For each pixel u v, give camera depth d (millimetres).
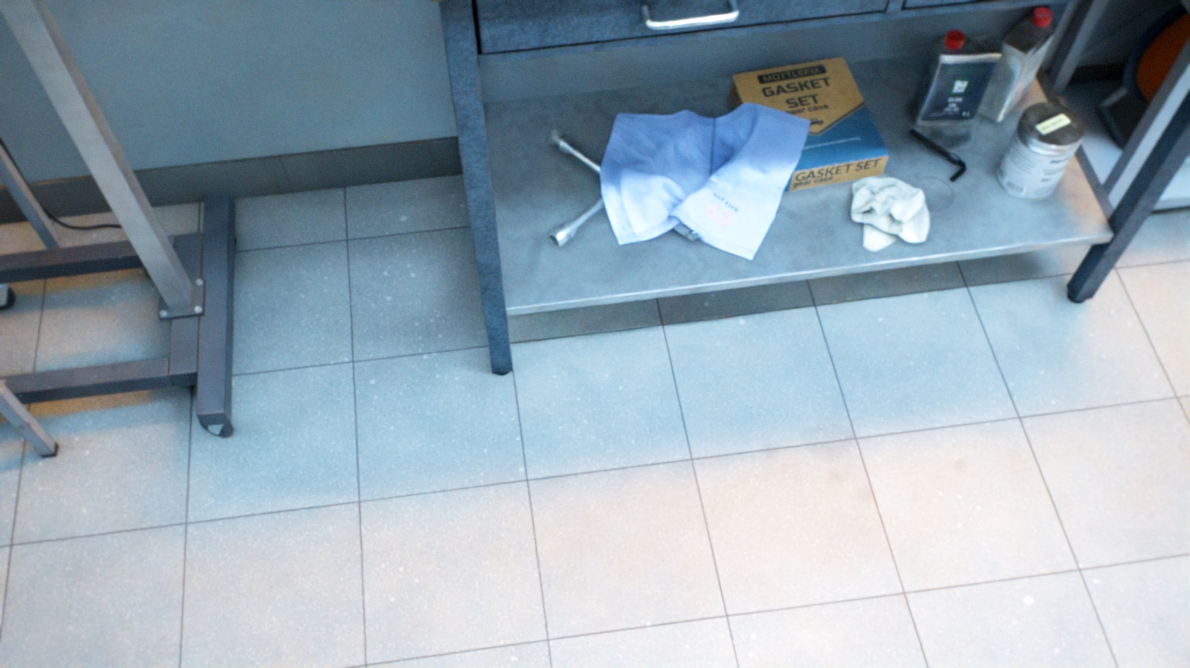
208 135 2057
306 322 2045
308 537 1823
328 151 2124
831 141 1912
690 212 1862
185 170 2114
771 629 1729
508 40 1323
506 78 2032
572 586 1771
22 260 1972
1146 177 1748
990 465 1870
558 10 1294
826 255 1850
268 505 1854
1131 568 1771
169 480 1882
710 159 1960
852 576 1772
